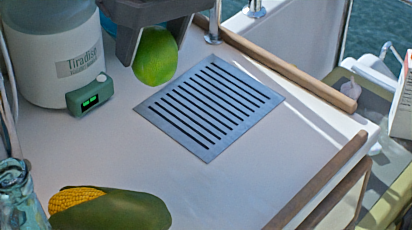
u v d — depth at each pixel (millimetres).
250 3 1463
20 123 808
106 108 833
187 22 581
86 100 801
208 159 765
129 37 550
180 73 891
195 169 755
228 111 830
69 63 773
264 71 899
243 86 870
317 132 807
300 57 1735
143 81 579
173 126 807
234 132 801
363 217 1317
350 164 779
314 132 807
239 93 858
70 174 745
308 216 758
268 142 792
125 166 756
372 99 1598
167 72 574
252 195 726
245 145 787
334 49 1902
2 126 688
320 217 760
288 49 1652
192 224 694
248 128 807
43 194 721
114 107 835
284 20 1559
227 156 772
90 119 816
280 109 839
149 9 513
